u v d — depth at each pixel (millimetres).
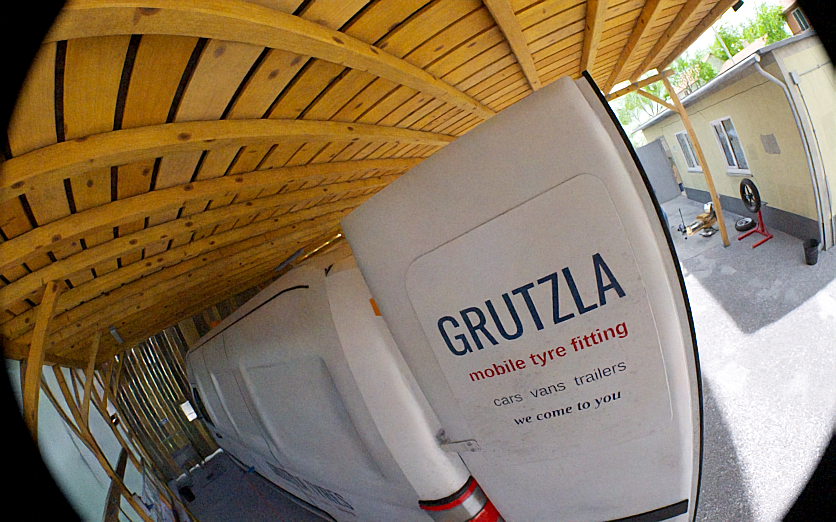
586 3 1135
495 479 858
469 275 742
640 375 590
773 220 2528
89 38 202
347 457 1130
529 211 647
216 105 842
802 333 1072
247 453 2261
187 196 1169
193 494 2901
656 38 1894
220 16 427
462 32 1190
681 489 543
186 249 1897
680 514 529
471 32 1215
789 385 895
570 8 1183
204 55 583
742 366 1524
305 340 1112
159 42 412
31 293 451
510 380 751
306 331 1103
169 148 745
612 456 654
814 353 807
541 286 669
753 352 1520
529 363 718
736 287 2441
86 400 1245
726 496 706
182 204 1171
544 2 1074
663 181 7617
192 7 348
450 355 816
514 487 831
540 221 641
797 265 1644
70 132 349
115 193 822
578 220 603
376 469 1038
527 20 1231
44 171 280
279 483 2042
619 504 659
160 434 3808
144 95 528
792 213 1932
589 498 709
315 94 1195
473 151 676
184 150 823
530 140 615
